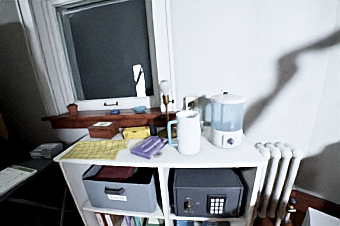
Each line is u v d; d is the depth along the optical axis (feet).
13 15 2.711
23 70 3.071
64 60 3.258
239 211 1.972
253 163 1.621
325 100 2.443
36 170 2.078
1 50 2.988
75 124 3.254
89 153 2.084
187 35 2.475
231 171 2.167
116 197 2.206
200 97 2.779
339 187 2.578
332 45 2.196
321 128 2.581
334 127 2.442
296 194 3.114
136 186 2.077
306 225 1.325
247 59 2.467
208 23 2.374
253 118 2.770
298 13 2.142
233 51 2.459
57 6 2.920
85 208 2.362
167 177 2.247
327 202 2.741
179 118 1.800
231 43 2.424
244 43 2.395
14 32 2.821
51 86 3.106
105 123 2.675
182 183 2.026
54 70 3.165
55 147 2.544
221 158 1.763
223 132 1.911
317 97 2.491
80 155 2.048
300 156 2.260
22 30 2.699
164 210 2.104
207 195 1.944
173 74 2.626
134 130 2.483
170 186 2.572
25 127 3.577
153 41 2.890
